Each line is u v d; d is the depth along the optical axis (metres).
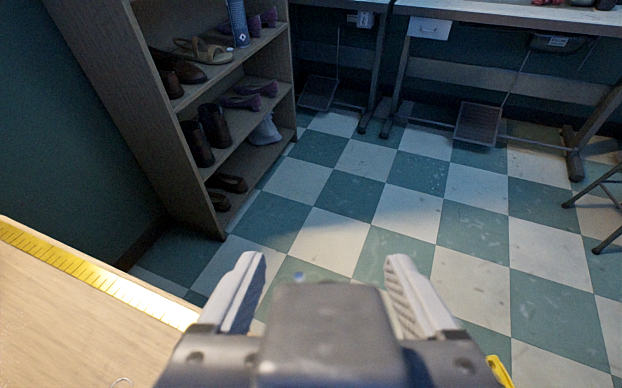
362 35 2.026
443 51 1.899
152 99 0.879
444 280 1.252
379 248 1.363
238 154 1.683
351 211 1.513
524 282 1.237
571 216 1.460
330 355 0.050
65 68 0.883
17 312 0.288
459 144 1.853
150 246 1.396
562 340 1.085
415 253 1.342
